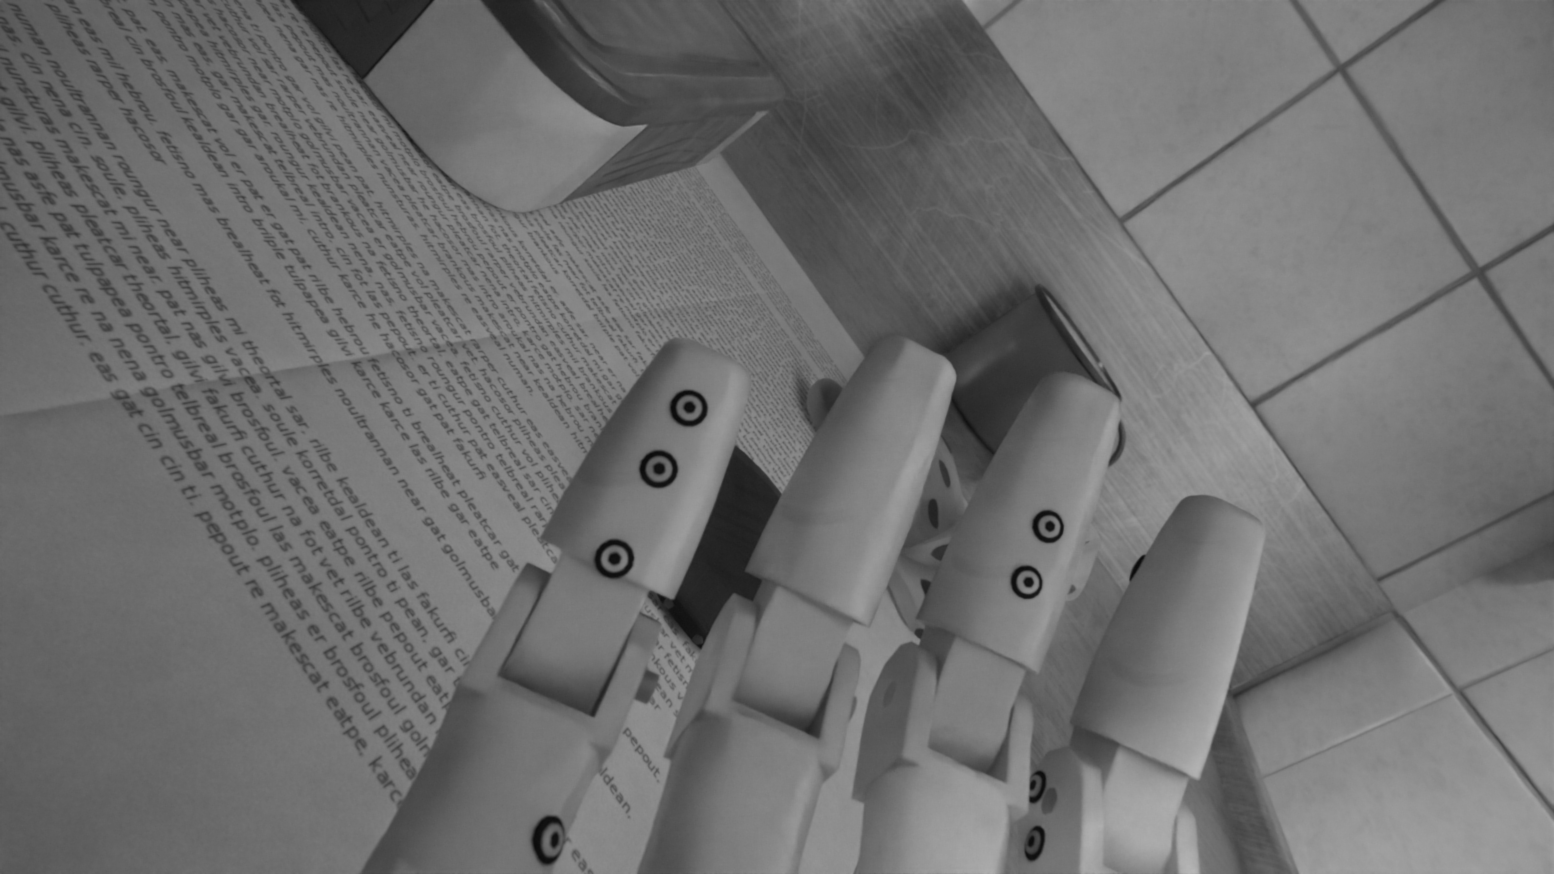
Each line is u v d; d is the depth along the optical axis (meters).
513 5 0.227
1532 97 0.562
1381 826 0.525
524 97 0.237
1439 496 0.634
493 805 0.074
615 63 0.255
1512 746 0.515
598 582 0.088
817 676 0.094
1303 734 0.623
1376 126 0.585
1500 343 0.601
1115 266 0.620
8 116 0.151
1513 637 0.579
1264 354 0.634
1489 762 0.516
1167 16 0.592
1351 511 0.649
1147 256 0.633
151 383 0.144
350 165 0.218
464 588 0.171
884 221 0.645
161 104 0.180
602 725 0.082
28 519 0.119
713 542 0.229
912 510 0.100
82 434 0.131
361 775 0.135
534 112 0.239
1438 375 0.614
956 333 0.655
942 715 0.098
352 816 0.131
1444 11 0.560
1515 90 0.563
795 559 0.095
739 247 0.418
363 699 0.142
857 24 0.614
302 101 0.218
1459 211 0.586
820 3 0.615
